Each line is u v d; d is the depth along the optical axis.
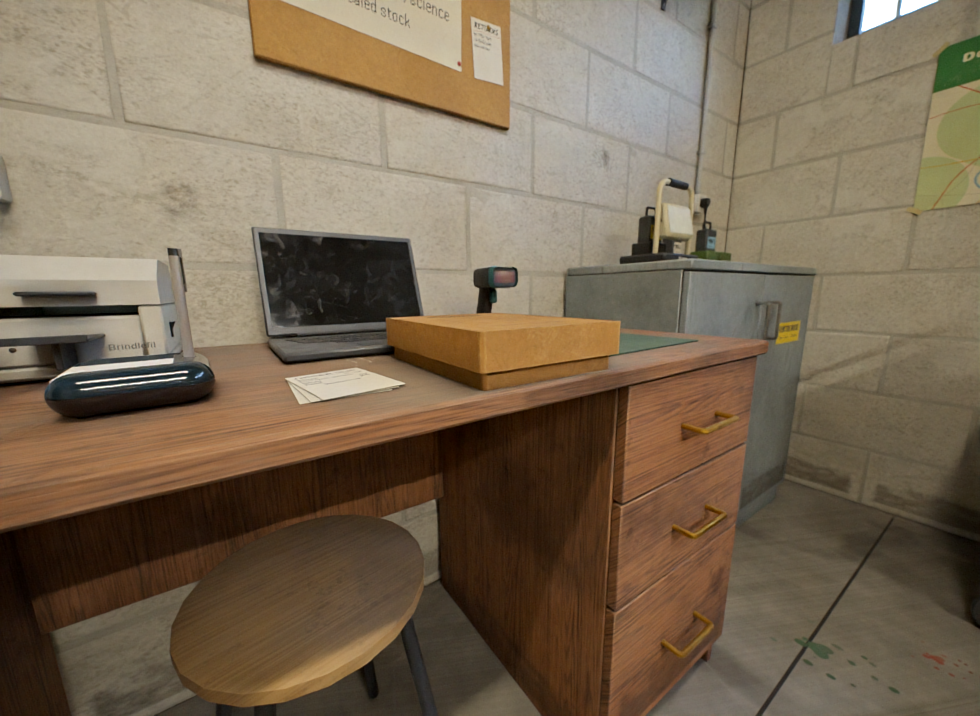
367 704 0.795
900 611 1.009
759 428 1.295
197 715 0.777
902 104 1.308
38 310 0.526
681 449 0.619
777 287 1.203
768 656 0.889
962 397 1.273
